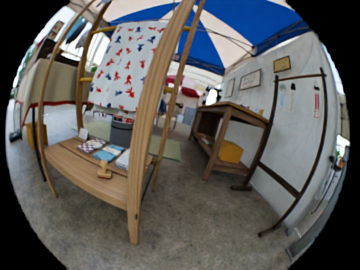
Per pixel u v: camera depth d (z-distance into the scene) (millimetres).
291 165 564
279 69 694
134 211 217
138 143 181
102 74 320
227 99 2333
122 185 284
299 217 233
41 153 187
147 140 180
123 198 238
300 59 355
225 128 838
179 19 130
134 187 200
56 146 276
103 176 274
